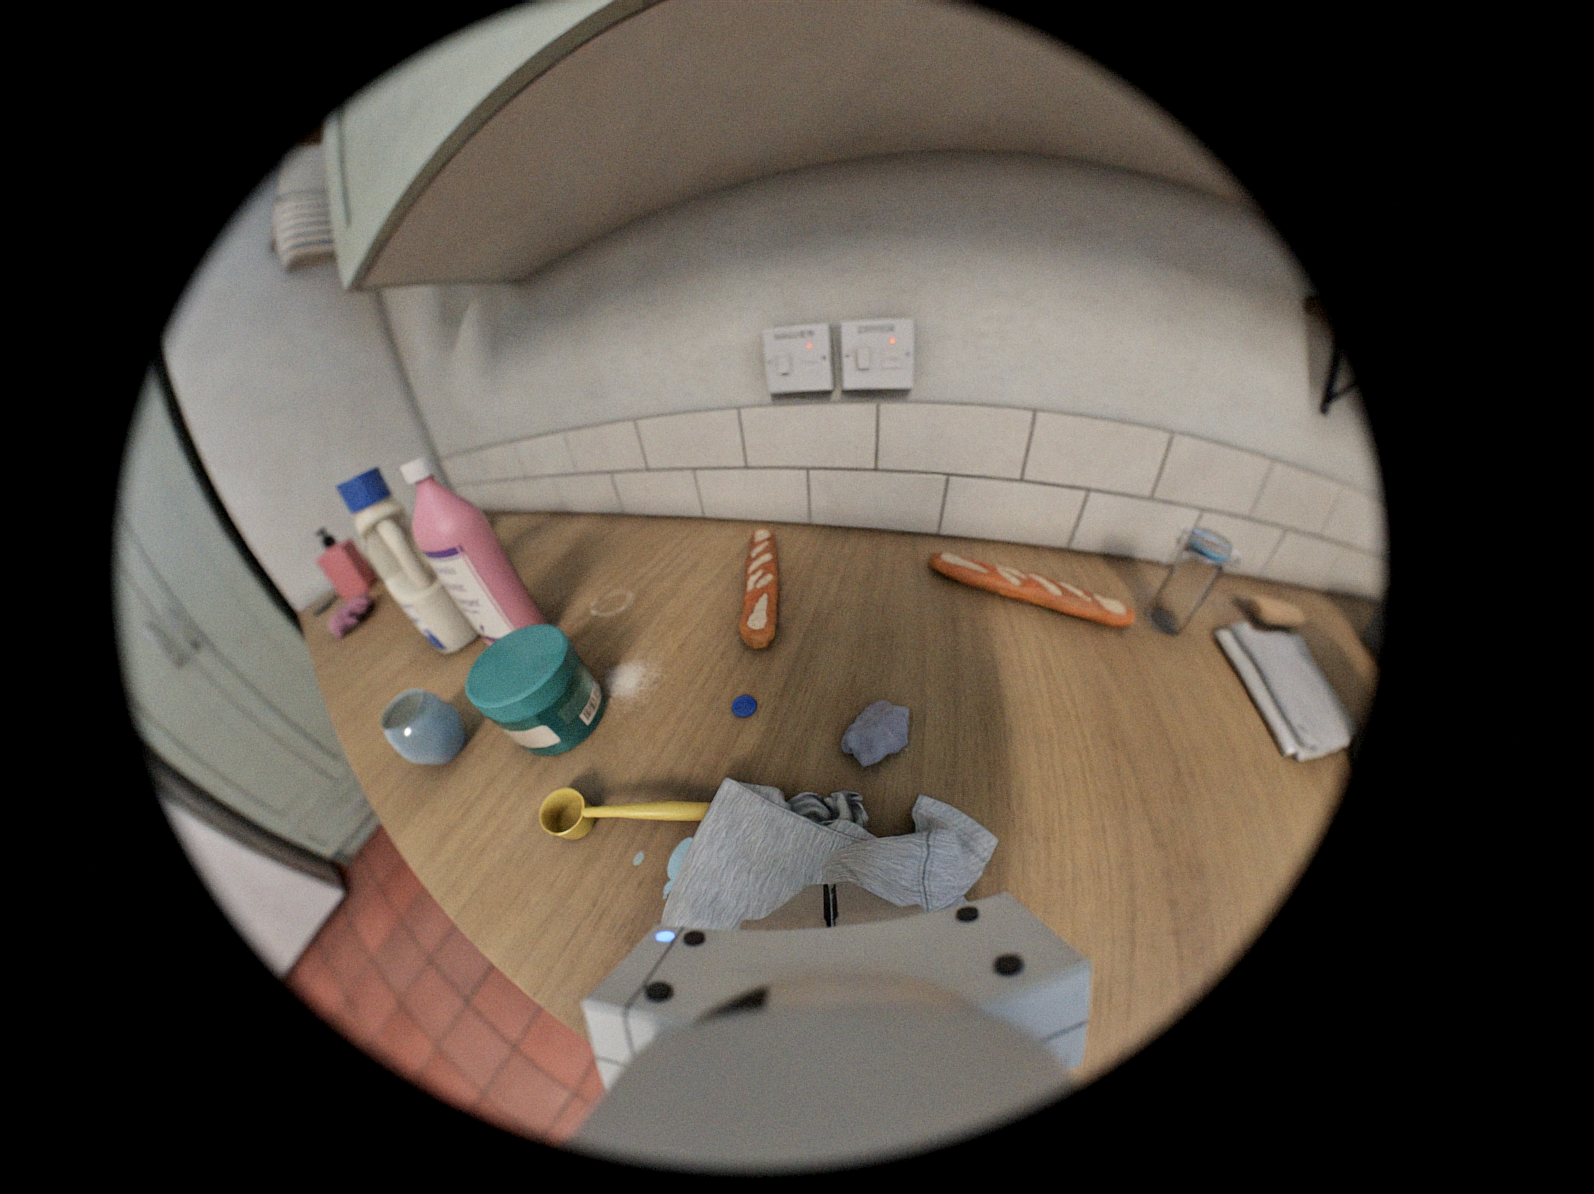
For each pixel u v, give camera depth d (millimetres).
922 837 142
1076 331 259
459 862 161
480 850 172
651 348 465
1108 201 152
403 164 108
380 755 232
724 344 428
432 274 296
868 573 416
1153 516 316
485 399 653
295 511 512
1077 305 242
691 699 287
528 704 209
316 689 650
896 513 479
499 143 126
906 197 244
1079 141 110
